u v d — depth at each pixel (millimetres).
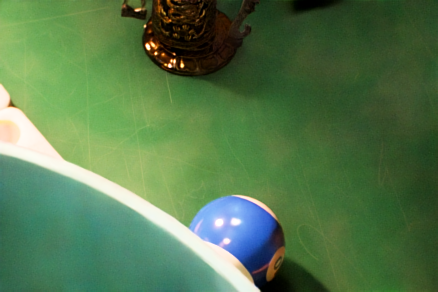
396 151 567
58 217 273
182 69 588
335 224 530
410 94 598
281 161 555
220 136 563
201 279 249
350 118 580
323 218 532
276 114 577
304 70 603
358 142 569
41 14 617
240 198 475
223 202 472
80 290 303
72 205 265
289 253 515
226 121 571
